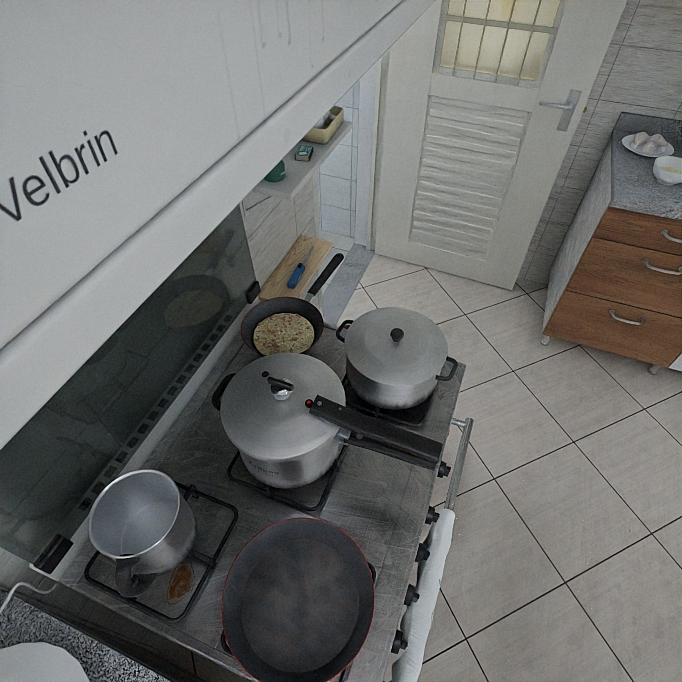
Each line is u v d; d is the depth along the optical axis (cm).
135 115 16.9
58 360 16.8
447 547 98.5
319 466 83.4
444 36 184.2
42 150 14.0
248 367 85.1
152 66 17.0
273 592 74.8
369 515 87.4
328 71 31.8
